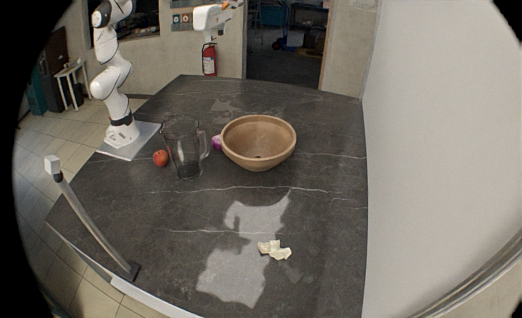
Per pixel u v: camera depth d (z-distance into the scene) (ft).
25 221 4.599
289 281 2.193
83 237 2.171
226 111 4.203
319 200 2.934
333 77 8.119
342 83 8.193
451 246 0.954
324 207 2.863
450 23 1.094
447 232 1.031
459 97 1.076
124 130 3.252
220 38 7.837
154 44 8.259
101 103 10.195
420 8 1.620
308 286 2.164
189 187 2.927
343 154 3.576
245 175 3.142
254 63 13.734
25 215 4.761
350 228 2.669
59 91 8.972
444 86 1.275
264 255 2.378
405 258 1.472
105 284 4.227
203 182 3.004
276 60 14.321
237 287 2.106
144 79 9.545
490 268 0.561
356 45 7.118
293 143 2.984
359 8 6.188
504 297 1.296
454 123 1.134
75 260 4.405
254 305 1.992
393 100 2.527
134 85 9.853
